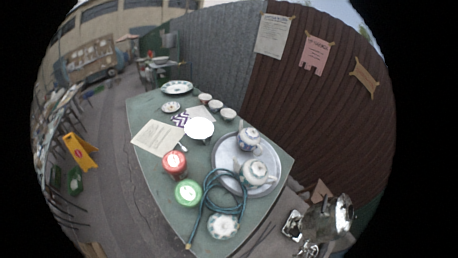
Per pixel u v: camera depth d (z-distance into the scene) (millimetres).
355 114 357
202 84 1758
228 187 388
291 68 698
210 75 1533
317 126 695
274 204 473
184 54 1804
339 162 547
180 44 1735
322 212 168
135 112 672
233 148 548
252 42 830
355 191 317
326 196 203
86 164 733
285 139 1007
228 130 647
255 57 909
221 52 1188
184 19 1312
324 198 204
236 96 1317
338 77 398
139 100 793
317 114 654
